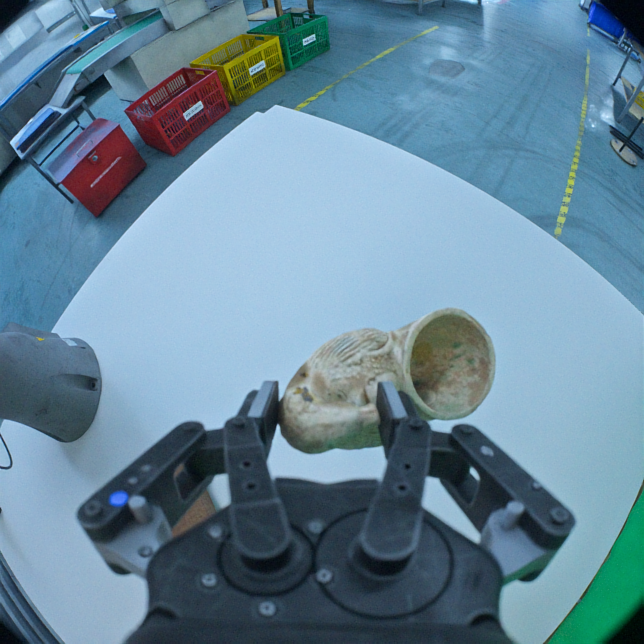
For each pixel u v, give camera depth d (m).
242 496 0.068
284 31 2.012
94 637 0.349
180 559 0.053
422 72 1.862
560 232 1.307
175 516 0.085
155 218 0.663
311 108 1.770
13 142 1.400
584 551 0.337
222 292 0.576
